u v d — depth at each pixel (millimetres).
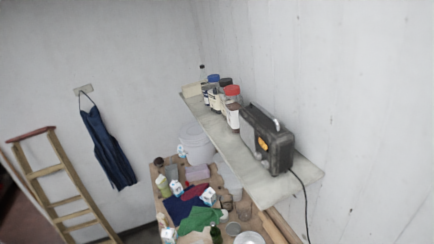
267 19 642
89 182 1595
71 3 1068
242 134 759
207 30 1220
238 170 672
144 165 1737
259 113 678
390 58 316
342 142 497
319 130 574
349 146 477
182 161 1669
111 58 1305
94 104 1328
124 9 1212
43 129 1178
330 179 578
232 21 879
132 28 1281
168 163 1671
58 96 1253
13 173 1284
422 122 287
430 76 255
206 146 1492
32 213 2348
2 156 1178
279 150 549
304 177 591
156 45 1388
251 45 797
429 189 291
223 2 896
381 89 353
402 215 355
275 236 927
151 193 1887
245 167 679
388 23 297
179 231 1089
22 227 2120
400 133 334
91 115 1333
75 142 1424
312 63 522
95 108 1318
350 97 436
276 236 925
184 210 1223
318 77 517
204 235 1050
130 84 1427
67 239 1443
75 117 1356
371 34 337
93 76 1303
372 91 375
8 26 954
